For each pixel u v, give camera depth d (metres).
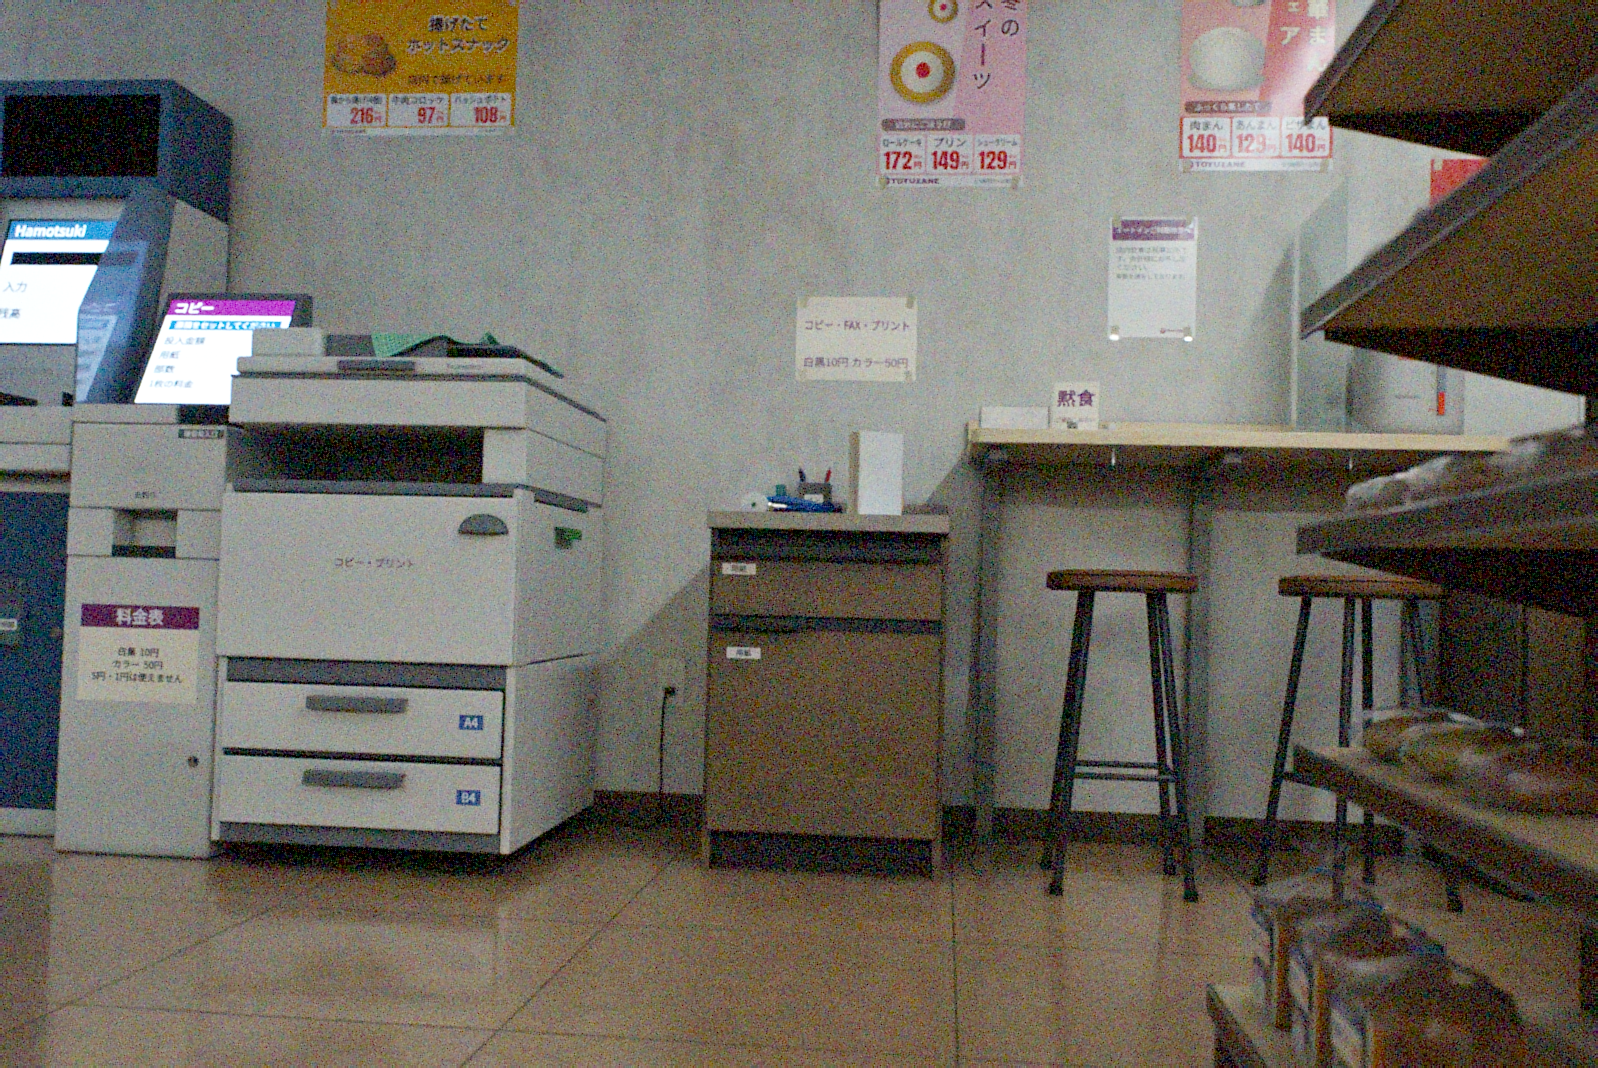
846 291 3.500
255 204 3.663
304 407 2.849
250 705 2.819
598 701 3.524
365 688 2.797
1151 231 3.430
